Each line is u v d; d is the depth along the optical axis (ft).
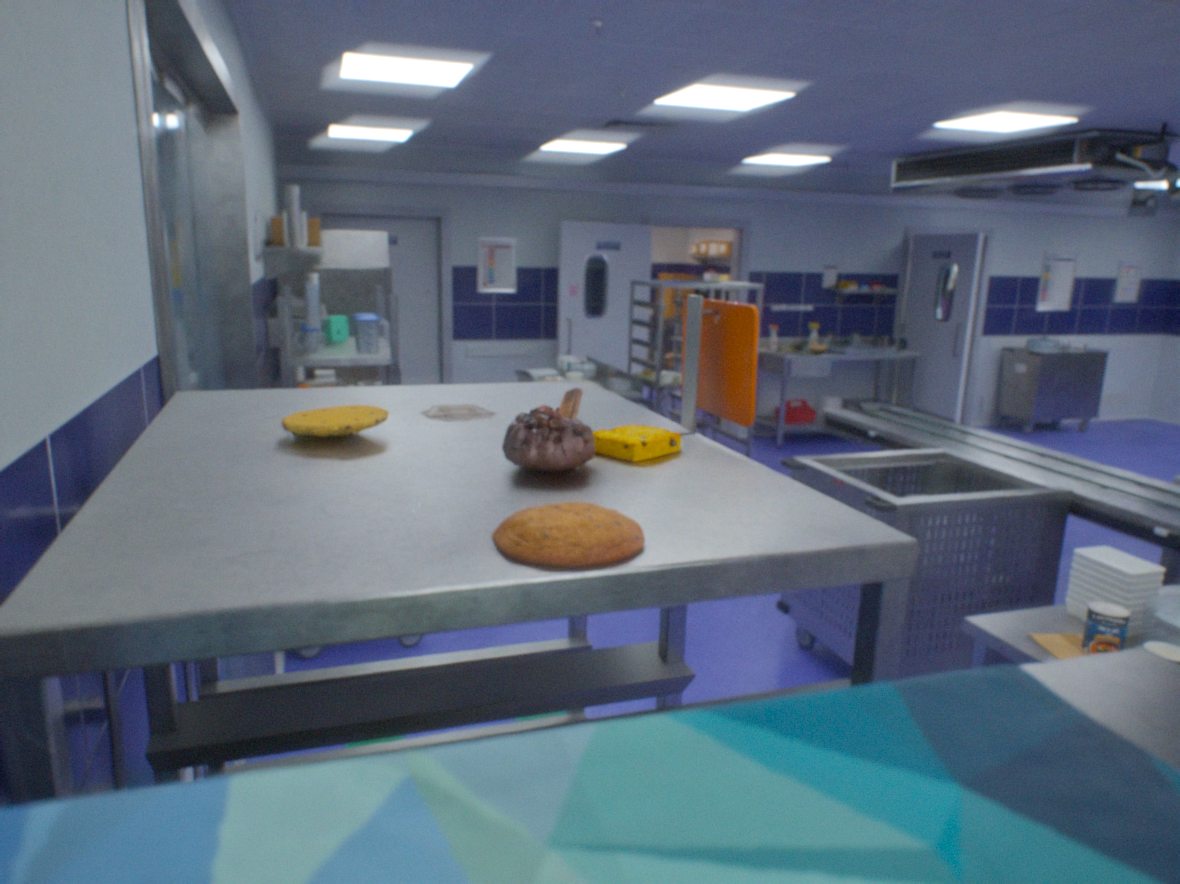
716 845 0.937
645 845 0.934
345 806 0.982
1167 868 0.919
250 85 12.788
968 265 26.061
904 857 0.926
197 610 1.505
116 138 3.524
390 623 1.617
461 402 3.562
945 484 13.393
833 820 0.984
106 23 3.442
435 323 25.035
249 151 11.839
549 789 1.024
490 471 2.481
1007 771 1.086
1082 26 9.948
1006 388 30.498
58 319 2.603
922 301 28.202
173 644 1.499
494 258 24.574
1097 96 14.134
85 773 2.657
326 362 11.569
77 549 1.781
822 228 27.576
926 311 28.027
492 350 25.128
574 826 0.961
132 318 3.667
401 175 23.159
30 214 2.388
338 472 2.429
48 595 1.550
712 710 1.196
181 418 3.104
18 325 2.248
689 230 41.151
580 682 3.088
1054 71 12.350
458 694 2.984
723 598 1.844
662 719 1.174
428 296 24.799
